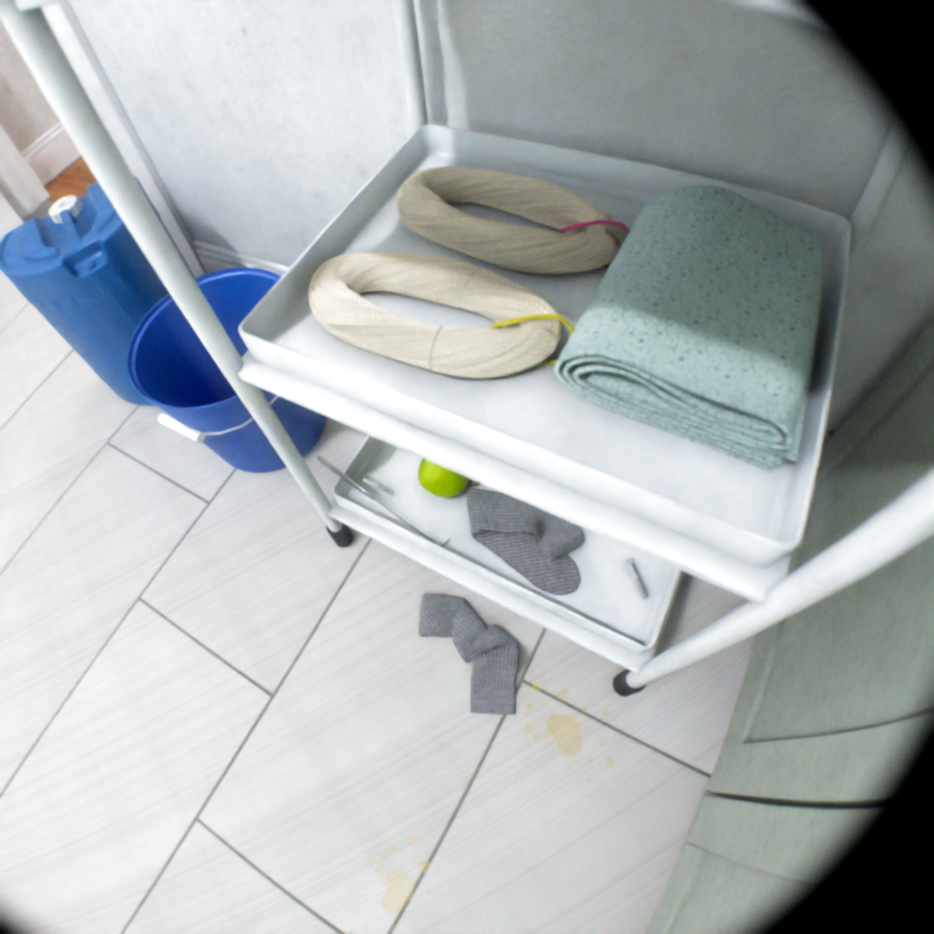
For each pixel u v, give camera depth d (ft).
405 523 2.421
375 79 2.026
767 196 1.460
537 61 1.657
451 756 2.296
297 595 2.790
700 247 1.245
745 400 1.070
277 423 1.885
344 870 2.123
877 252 1.515
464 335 1.380
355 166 2.469
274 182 2.855
